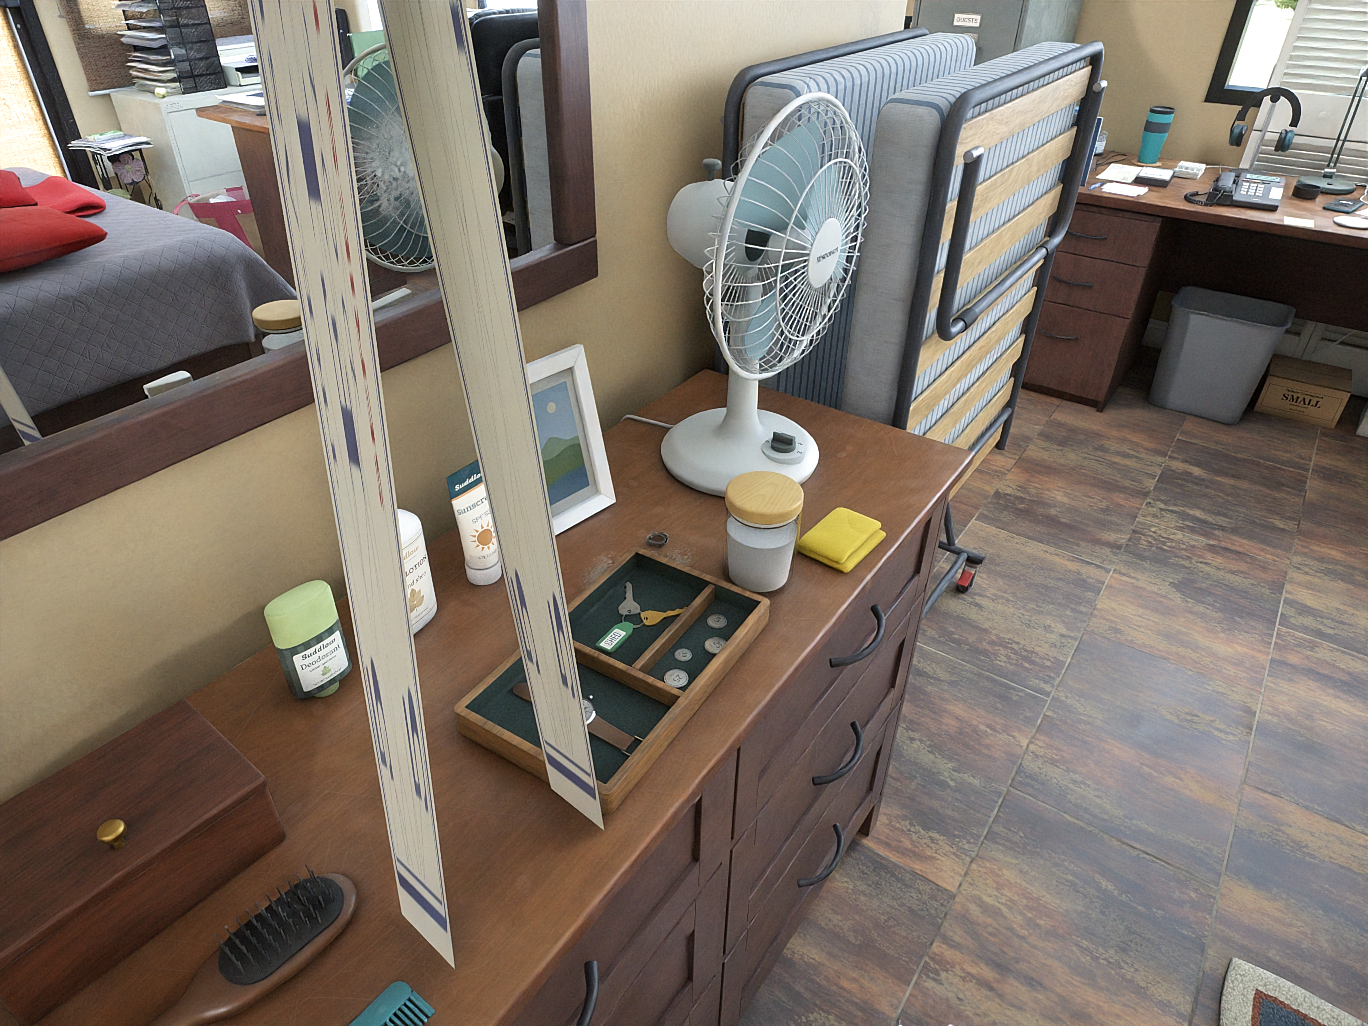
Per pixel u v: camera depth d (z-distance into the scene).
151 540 0.879
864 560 1.057
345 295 0.399
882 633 1.134
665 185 1.375
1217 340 2.993
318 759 0.807
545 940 0.668
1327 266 3.061
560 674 0.645
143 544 0.874
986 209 1.414
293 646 0.815
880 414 1.412
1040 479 2.810
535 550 0.573
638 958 0.874
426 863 0.605
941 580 2.219
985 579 2.393
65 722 0.870
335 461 0.469
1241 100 3.134
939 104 1.166
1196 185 2.928
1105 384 3.106
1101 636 2.210
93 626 0.860
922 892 1.635
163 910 0.664
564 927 0.677
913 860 1.690
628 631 0.935
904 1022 1.445
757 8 1.418
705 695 0.863
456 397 1.159
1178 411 3.188
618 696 0.863
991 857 1.696
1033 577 2.401
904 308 1.308
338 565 1.090
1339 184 2.861
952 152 1.161
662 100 1.300
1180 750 1.915
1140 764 1.883
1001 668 2.115
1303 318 3.172
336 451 0.463
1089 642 2.192
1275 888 1.648
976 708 2.010
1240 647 2.182
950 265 1.272
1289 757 1.901
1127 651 2.167
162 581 0.904
